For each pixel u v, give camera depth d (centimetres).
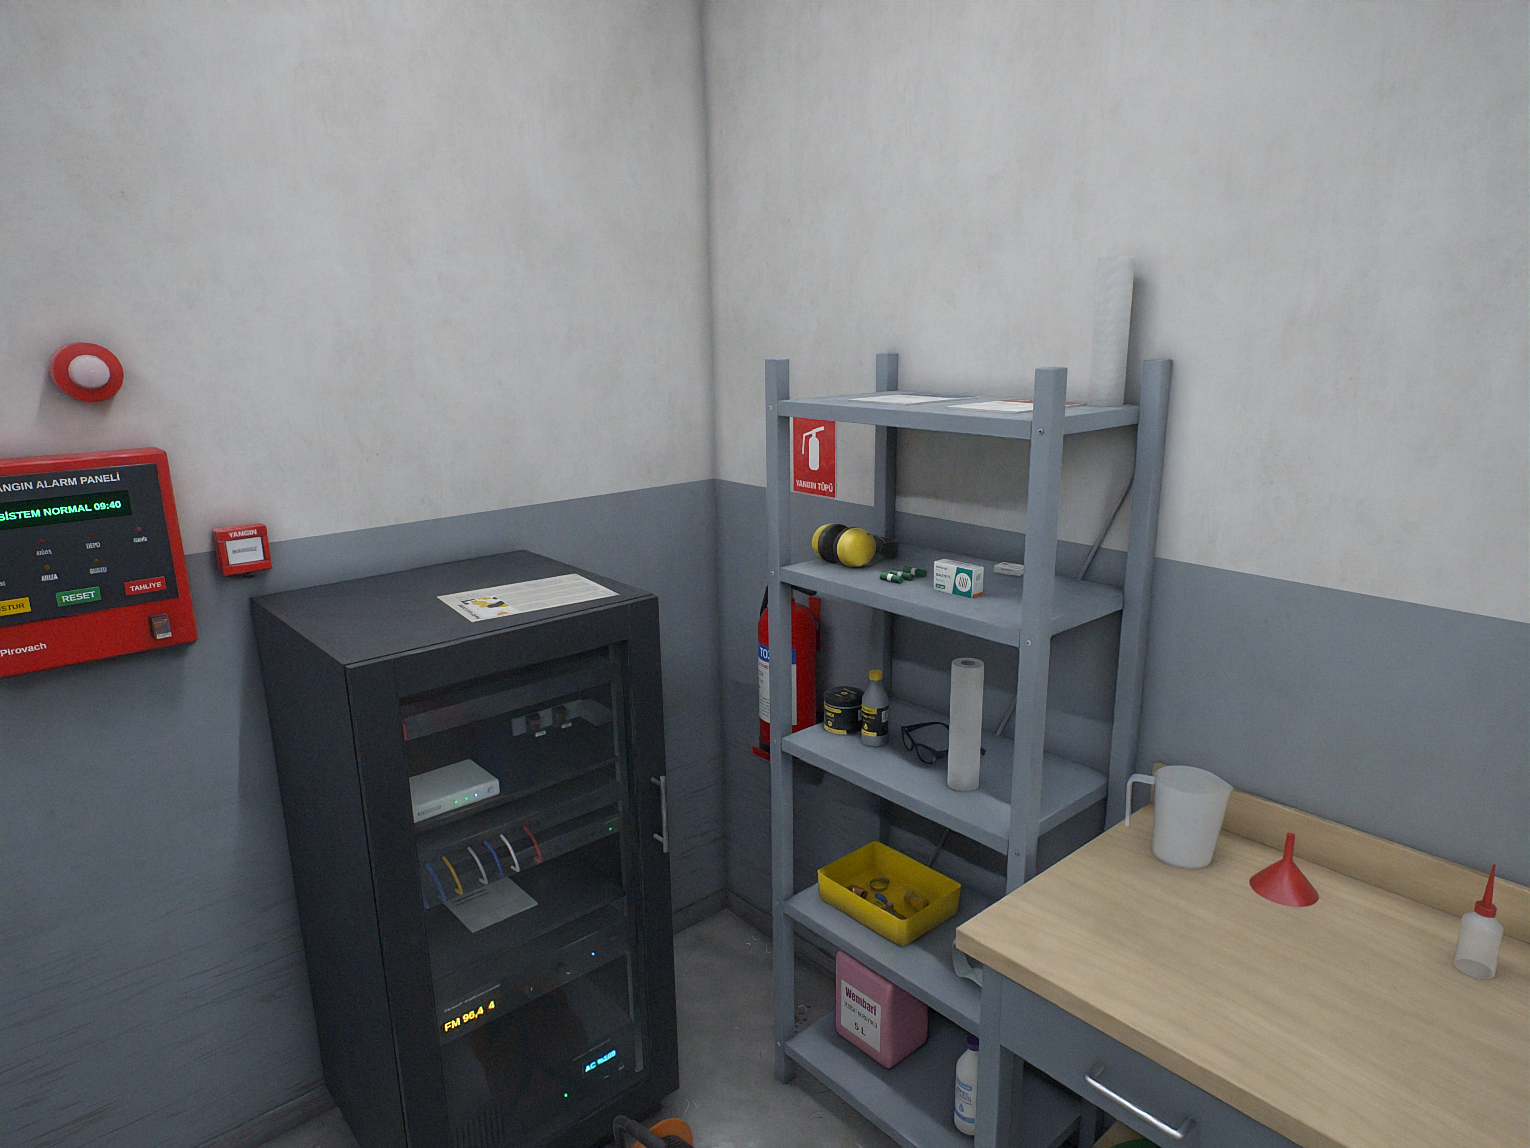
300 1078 223.1
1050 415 147.4
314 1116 226.3
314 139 189.7
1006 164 185.7
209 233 181.1
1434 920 148.7
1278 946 143.0
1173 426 170.5
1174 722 180.4
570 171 226.0
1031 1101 213.1
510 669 174.5
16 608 164.8
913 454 215.7
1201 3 154.8
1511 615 138.7
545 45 216.6
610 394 243.9
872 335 218.5
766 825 282.0
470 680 169.7
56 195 165.5
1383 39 137.8
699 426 264.1
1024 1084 217.8
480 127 210.4
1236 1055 122.1
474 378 219.8
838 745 207.0
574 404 237.7
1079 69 171.7
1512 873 144.3
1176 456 171.0
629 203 237.6
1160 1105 128.7
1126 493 179.4
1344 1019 128.1
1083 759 196.7
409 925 170.2
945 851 230.2
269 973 213.9
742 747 284.0
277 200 187.4
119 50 167.5
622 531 253.8
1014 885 169.3
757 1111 226.6
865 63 206.4
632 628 190.2
